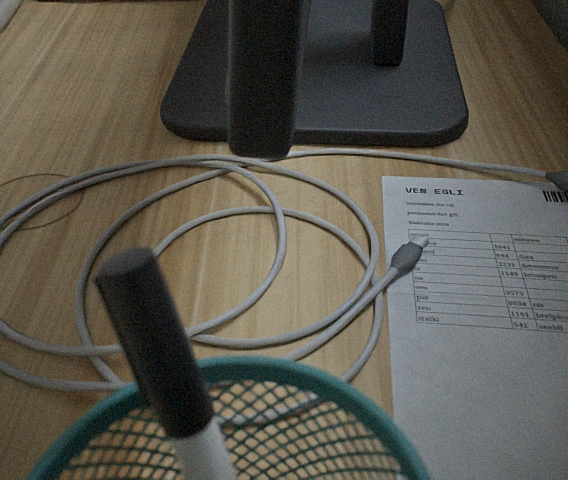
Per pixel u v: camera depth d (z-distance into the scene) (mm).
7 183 396
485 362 294
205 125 424
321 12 563
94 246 347
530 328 309
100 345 302
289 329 308
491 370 291
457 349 299
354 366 288
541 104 465
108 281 153
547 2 612
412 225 364
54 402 281
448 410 276
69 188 385
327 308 318
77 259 345
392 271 327
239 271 337
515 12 587
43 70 505
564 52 526
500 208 376
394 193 386
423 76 474
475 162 402
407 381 286
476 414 275
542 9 624
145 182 396
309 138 422
